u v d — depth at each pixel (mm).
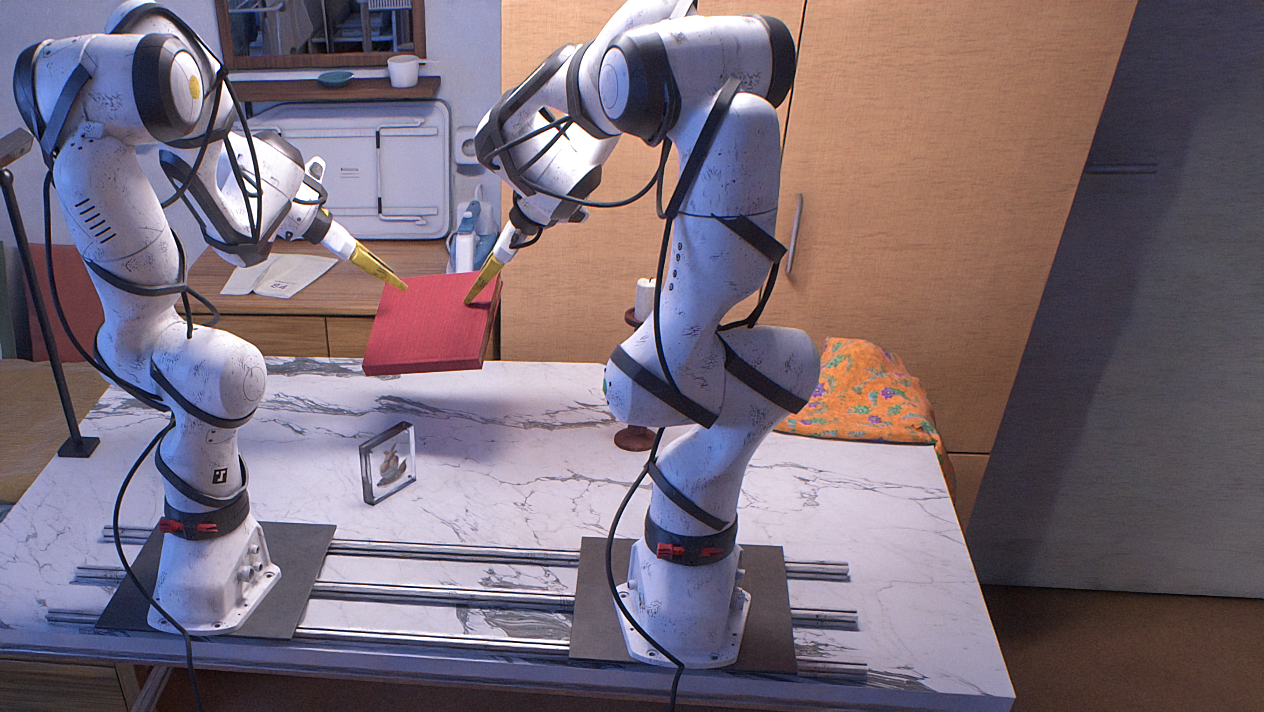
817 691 1490
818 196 2038
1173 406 2566
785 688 1496
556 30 1939
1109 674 2682
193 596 1588
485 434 2033
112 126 1254
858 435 1919
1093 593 2912
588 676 1544
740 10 1871
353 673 1636
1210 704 2586
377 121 2607
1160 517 2746
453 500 1875
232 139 1634
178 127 1250
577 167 1585
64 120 1248
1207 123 2197
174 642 1643
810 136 1976
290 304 2493
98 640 1669
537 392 2141
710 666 1477
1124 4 1774
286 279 2590
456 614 1643
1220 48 2115
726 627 1522
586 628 1557
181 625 1606
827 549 1704
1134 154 2253
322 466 1985
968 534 2869
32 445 2582
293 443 2054
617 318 2253
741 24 1215
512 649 1552
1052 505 2776
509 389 2158
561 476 1909
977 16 1818
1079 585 2907
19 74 1259
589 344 2299
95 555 1820
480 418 2079
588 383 2155
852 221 2055
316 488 1931
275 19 2525
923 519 1747
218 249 1629
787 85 1247
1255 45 2103
